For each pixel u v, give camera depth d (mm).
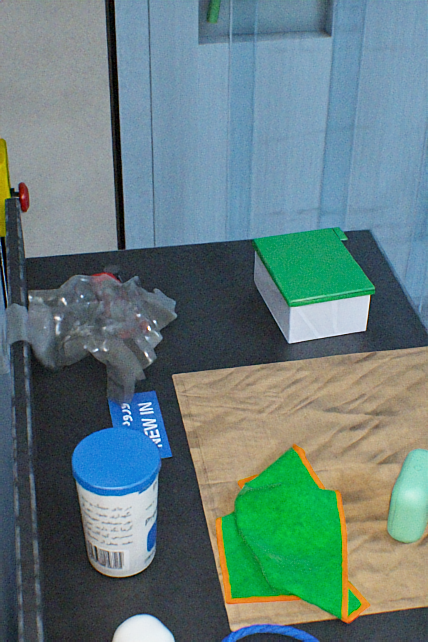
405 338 1387
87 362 1338
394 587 1049
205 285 1483
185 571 1064
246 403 1275
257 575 1057
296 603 1032
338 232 1467
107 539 1018
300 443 1219
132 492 977
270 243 1439
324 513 1094
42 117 2270
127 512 994
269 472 1154
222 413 1260
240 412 1262
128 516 998
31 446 1067
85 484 977
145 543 1038
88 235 2463
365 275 1377
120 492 971
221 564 1068
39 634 880
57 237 2451
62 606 1026
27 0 2117
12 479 2169
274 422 1248
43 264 1522
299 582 1031
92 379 1310
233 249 1561
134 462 996
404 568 1069
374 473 1179
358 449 1211
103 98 2269
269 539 1088
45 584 1048
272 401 1279
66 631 1003
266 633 1003
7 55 2176
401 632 1006
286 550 1079
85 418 1251
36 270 1509
